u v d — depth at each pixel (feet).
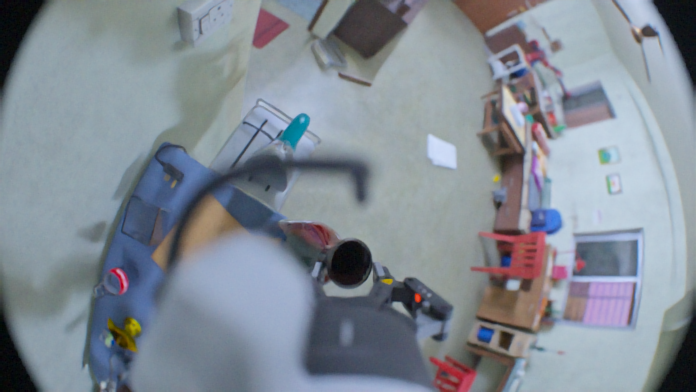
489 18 9.658
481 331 6.727
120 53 0.466
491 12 9.166
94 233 0.835
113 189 0.954
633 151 3.884
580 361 3.261
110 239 1.088
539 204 7.787
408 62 6.476
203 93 1.611
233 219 1.513
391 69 6.041
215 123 2.424
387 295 0.470
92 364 0.612
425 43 7.192
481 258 7.357
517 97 8.407
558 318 5.269
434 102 6.809
